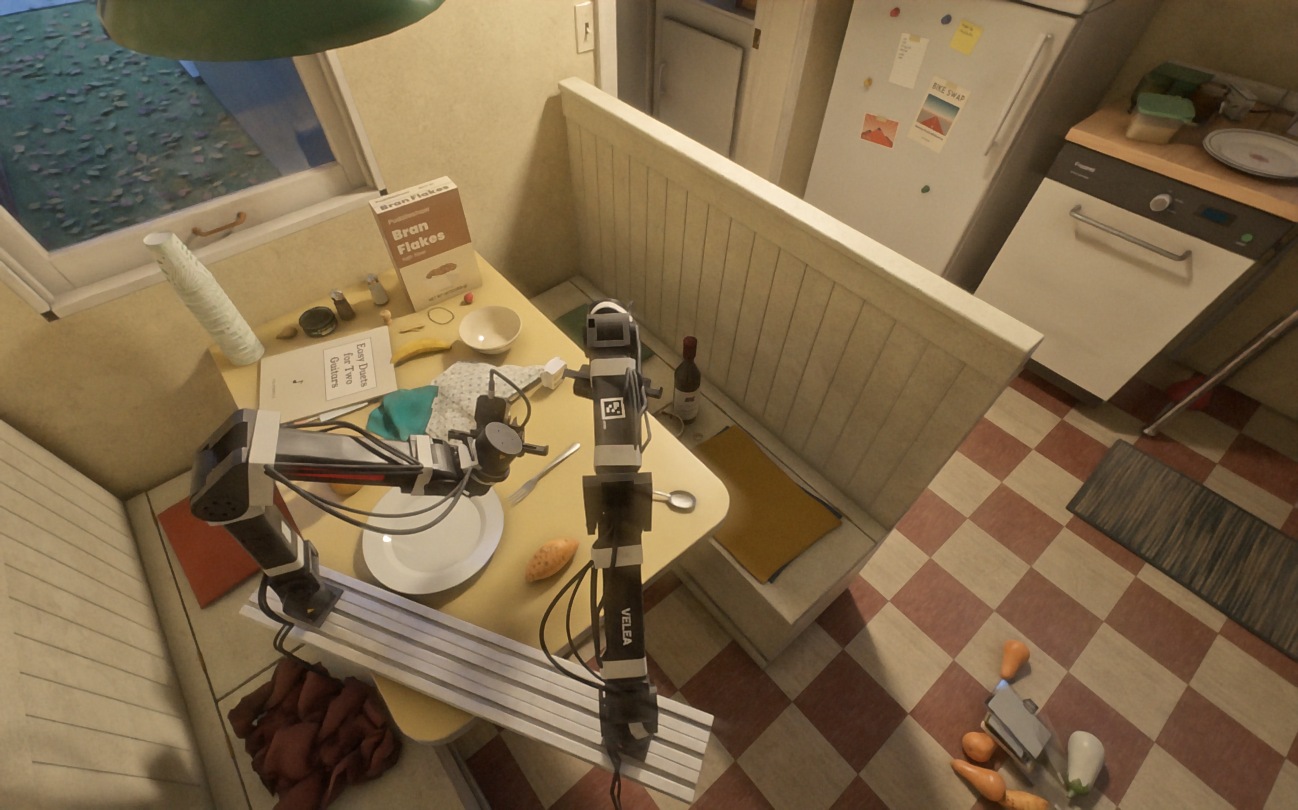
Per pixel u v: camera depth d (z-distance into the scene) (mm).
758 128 2400
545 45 1491
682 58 2695
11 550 1004
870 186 2273
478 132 1523
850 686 1629
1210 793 1472
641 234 1640
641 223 1612
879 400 1244
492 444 804
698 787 1481
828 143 2322
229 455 641
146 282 1250
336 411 1279
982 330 955
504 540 1093
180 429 1505
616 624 748
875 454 1341
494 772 1503
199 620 1312
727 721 1576
